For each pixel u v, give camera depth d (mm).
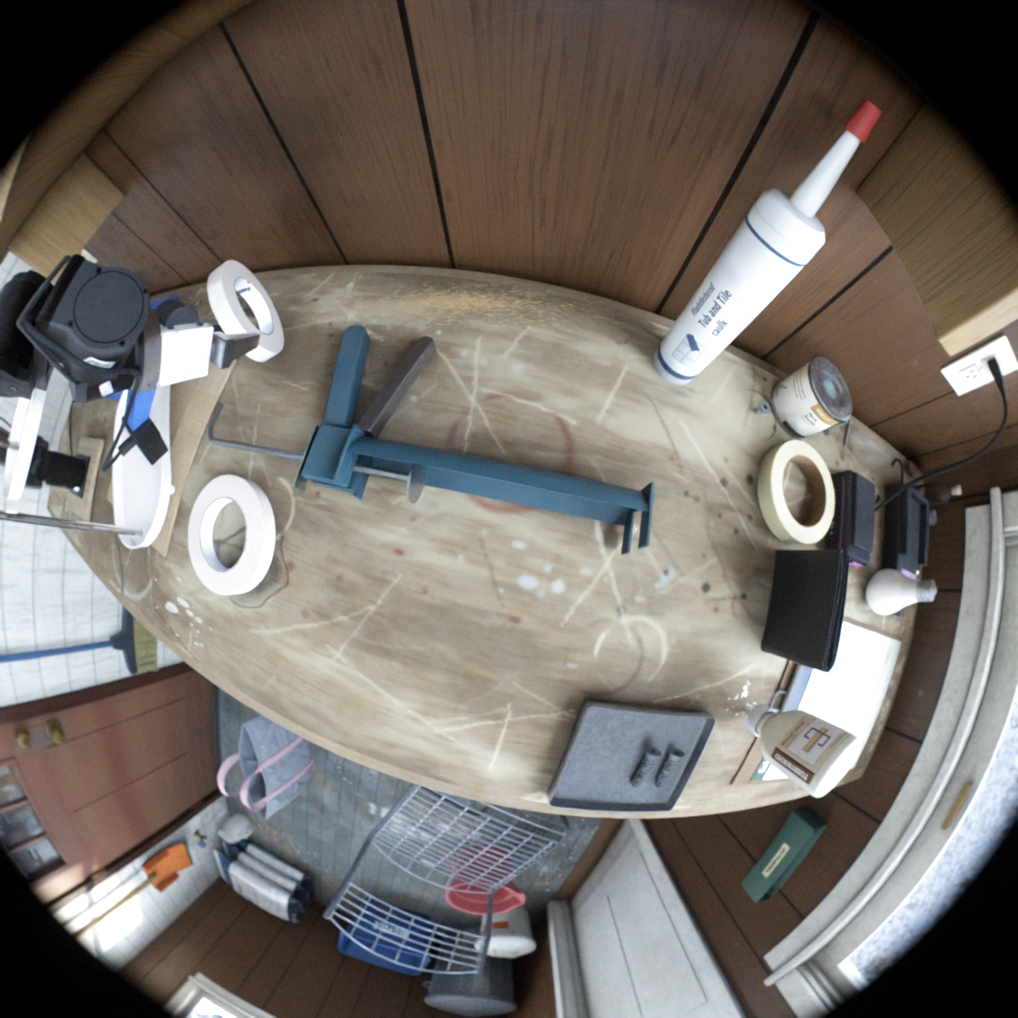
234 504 301
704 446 294
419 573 288
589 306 316
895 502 256
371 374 313
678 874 490
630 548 285
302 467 263
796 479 287
